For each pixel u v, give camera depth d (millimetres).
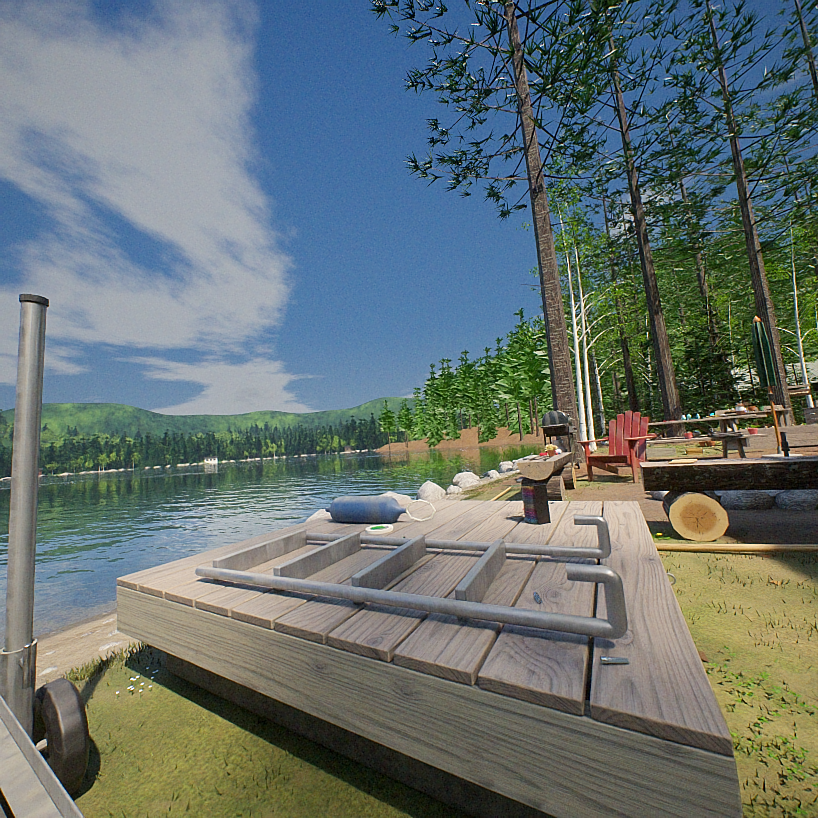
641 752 420
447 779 631
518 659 550
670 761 405
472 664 547
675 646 549
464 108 8924
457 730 535
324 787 698
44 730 752
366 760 720
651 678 483
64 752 671
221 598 890
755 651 1001
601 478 4981
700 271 19982
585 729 450
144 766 773
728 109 11049
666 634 583
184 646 911
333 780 712
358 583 797
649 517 2607
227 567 1049
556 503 1783
